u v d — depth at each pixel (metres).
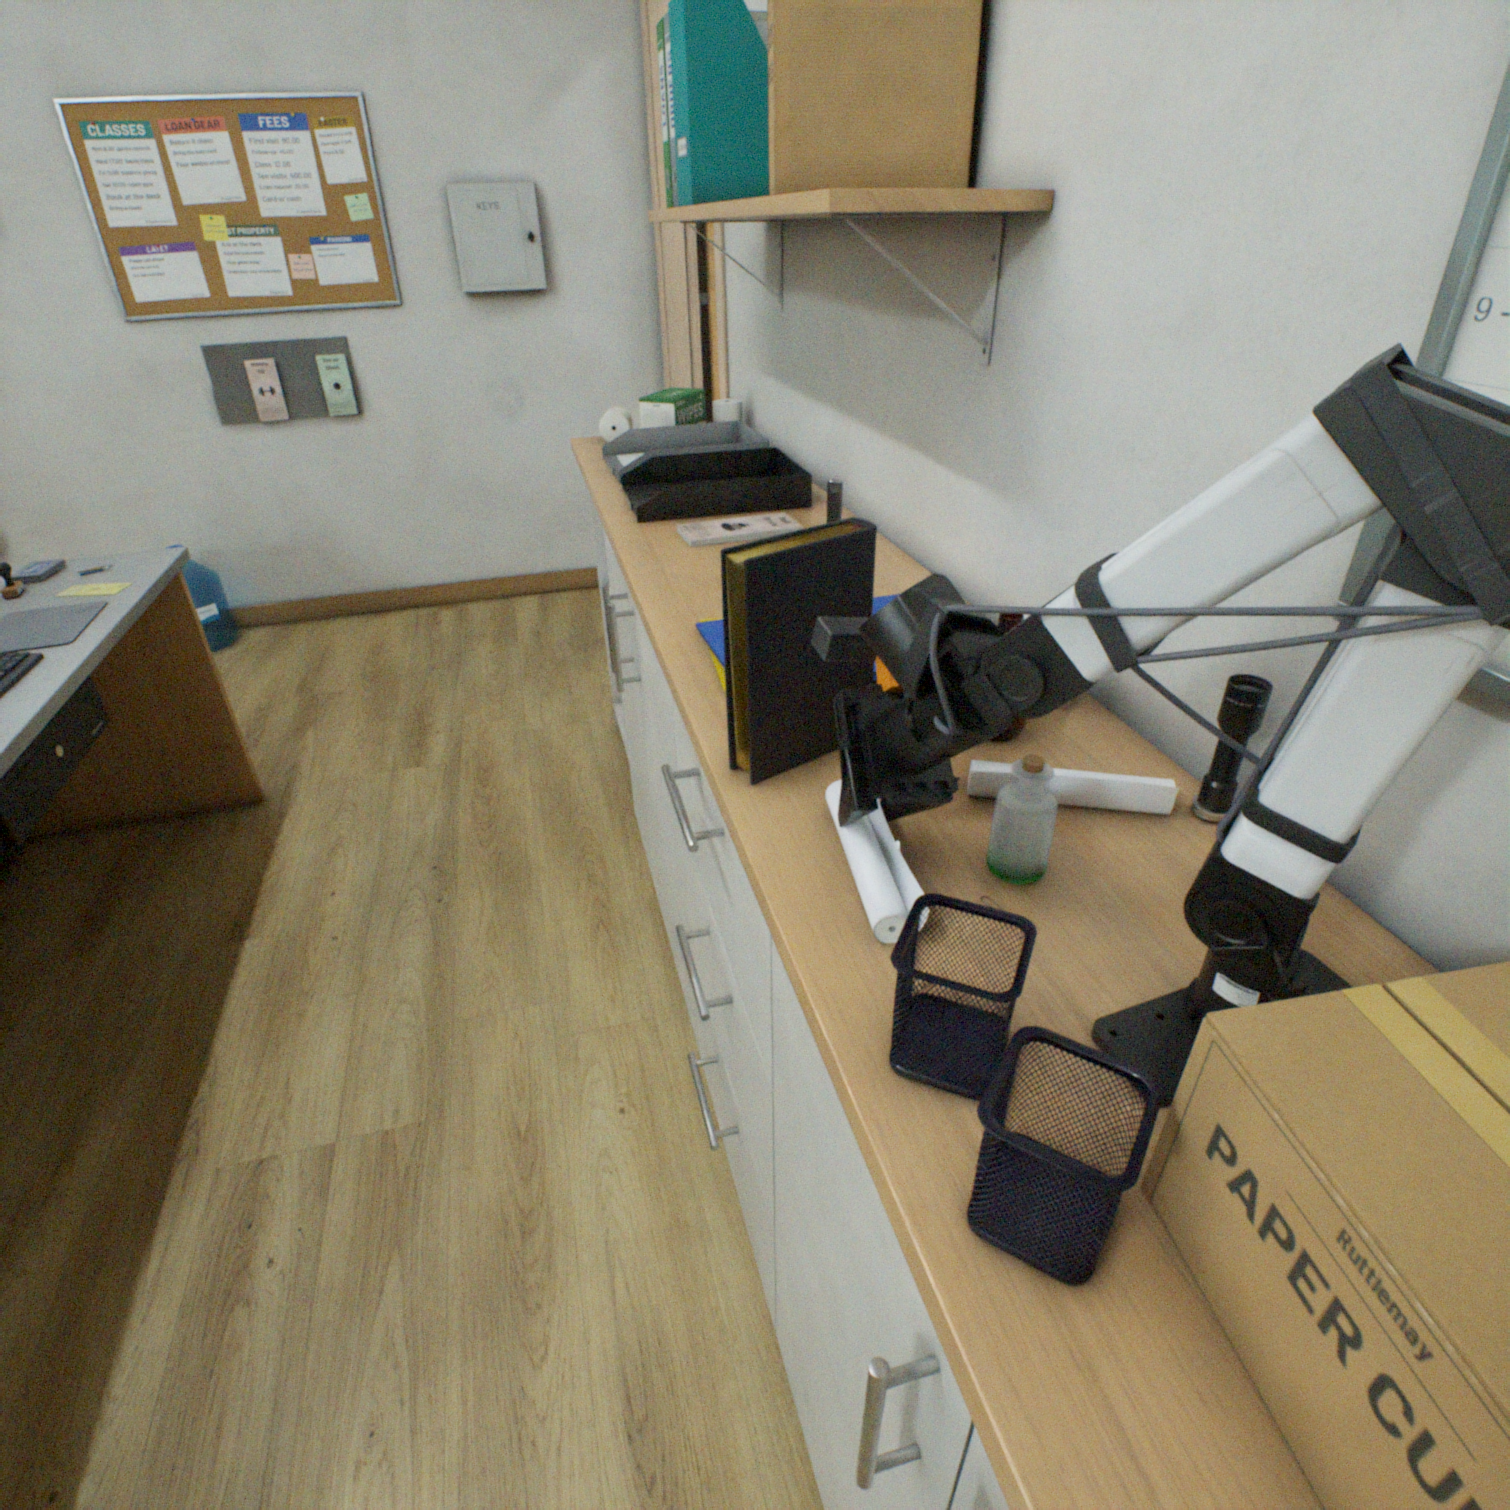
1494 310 0.543
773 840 0.799
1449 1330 0.299
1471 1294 0.309
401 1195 1.450
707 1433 1.151
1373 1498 0.339
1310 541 0.433
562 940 1.971
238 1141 1.538
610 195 3.159
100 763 2.287
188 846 2.291
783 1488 1.097
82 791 2.310
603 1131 1.552
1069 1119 0.500
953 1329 0.442
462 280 3.100
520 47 2.872
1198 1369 0.422
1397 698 0.438
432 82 2.856
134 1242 1.378
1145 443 0.892
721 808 0.877
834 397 1.726
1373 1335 0.334
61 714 1.458
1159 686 0.515
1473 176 0.547
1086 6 0.864
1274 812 0.497
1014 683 0.556
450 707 2.935
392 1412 1.174
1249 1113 0.400
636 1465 1.121
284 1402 1.183
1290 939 0.518
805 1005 0.649
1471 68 0.536
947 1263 0.471
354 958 1.930
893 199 0.925
